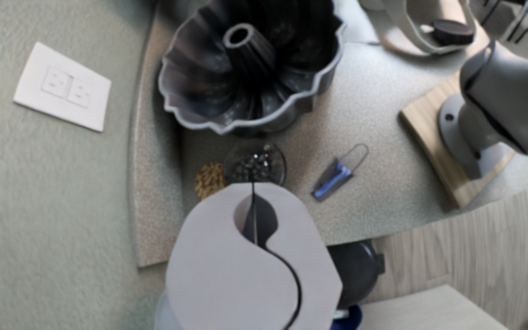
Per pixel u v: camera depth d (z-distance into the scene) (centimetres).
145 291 22.8
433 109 22.2
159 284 25.5
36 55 11.7
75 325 11.9
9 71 9.1
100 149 21.3
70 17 15.4
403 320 67.8
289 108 19.8
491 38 85.7
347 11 29.7
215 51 34.0
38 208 12.4
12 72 9.4
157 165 28.8
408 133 24.3
